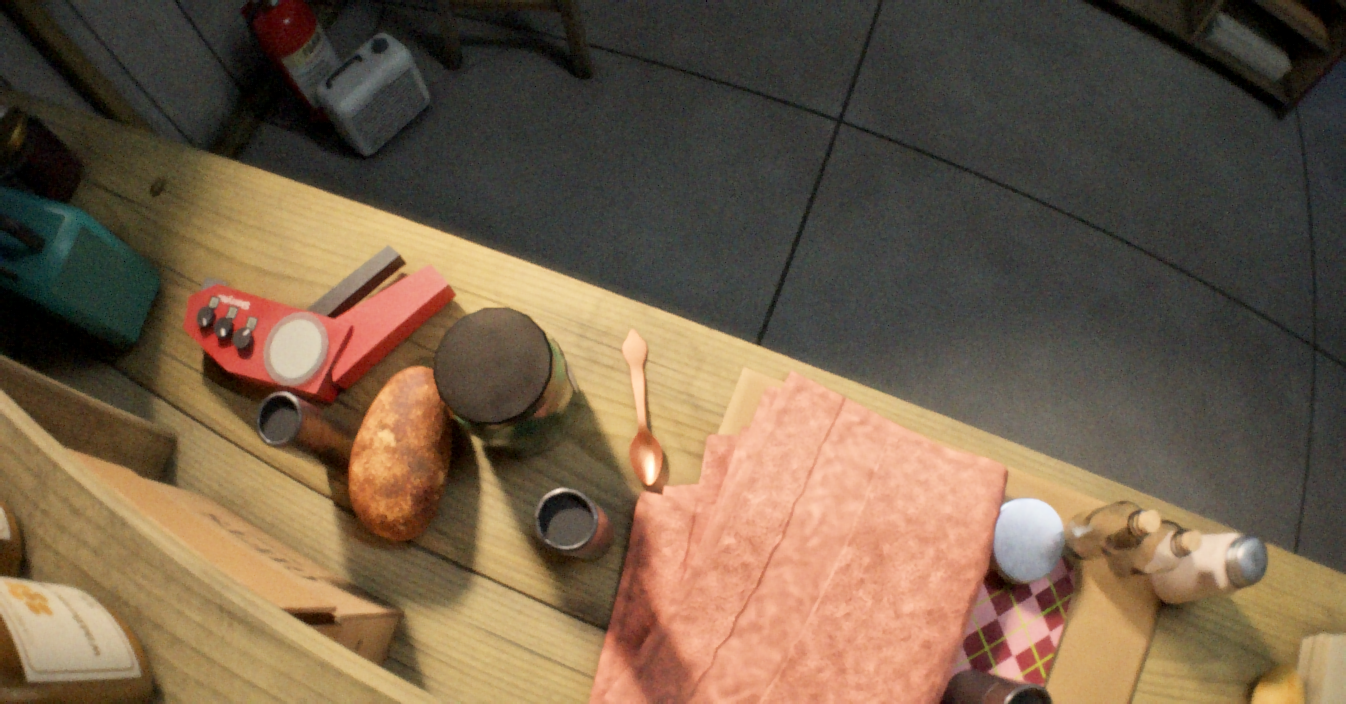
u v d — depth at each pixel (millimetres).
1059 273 1508
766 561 477
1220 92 1696
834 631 462
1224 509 1333
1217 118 1663
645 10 1733
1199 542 408
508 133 1622
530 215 1556
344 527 521
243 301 539
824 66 1674
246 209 607
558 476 533
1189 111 1665
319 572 482
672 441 540
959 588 465
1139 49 1729
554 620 501
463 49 1706
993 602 494
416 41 1721
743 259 1519
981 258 1518
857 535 481
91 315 486
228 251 594
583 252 1528
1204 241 1537
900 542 479
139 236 603
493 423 444
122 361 563
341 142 1630
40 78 983
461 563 513
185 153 631
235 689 209
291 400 440
